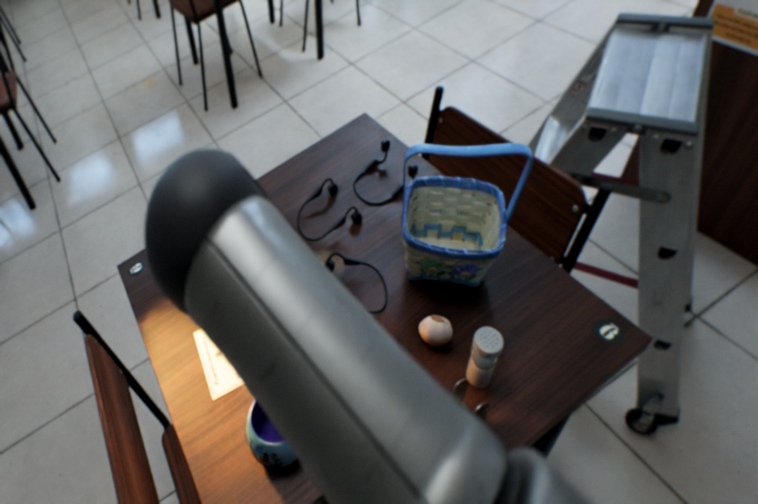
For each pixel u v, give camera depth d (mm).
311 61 3060
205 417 863
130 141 2979
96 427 1833
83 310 2213
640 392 1377
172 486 1631
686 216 1058
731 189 1617
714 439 1364
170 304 1039
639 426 1382
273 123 2749
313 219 1094
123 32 4014
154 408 1199
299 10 3525
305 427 235
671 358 1263
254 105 2905
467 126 1070
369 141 1212
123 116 3182
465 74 2620
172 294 293
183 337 979
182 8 2792
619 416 1449
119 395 956
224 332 264
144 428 1784
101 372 913
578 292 843
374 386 222
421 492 202
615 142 1059
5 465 1824
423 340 855
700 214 1726
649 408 1340
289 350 239
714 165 1637
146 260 1137
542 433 739
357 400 221
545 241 972
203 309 272
